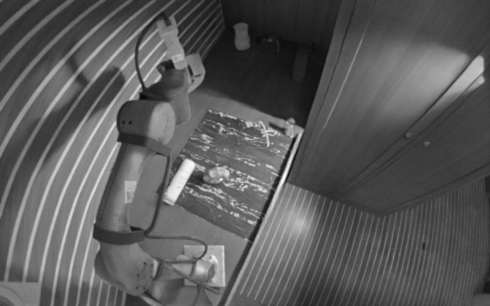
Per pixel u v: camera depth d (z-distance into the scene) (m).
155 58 0.724
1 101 0.222
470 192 1.427
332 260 1.303
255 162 0.811
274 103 0.951
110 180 0.211
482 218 1.286
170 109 0.271
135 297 0.695
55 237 0.392
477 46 0.267
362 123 0.689
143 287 0.225
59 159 0.411
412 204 1.015
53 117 0.371
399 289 1.142
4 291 0.190
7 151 0.254
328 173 1.157
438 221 1.348
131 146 0.230
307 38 1.124
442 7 0.258
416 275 1.171
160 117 0.248
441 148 0.578
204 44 1.082
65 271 0.407
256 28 1.203
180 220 0.713
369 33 0.406
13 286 0.222
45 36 0.281
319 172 1.196
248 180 0.777
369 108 0.613
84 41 0.399
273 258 1.335
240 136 0.869
